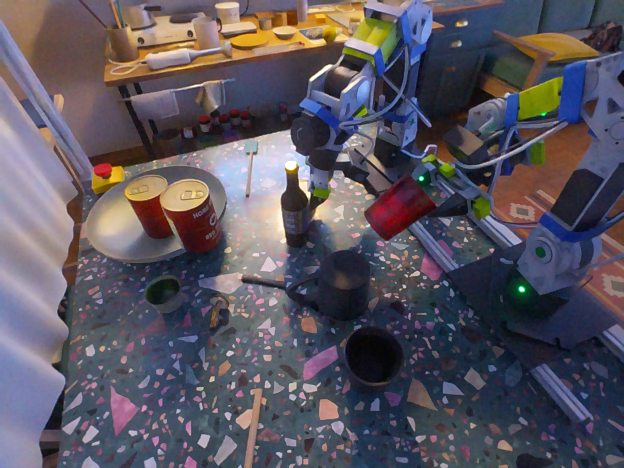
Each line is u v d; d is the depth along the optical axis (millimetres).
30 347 508
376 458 449
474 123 576
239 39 1574
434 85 2314
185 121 2247
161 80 2016
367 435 468
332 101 548
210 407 497
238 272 669
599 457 446
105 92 1941
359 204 803
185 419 486
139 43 1520
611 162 385
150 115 1411
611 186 410
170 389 515
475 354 546
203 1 1828
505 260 587
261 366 538
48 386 490
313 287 642
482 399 498
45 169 753
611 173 390
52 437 672
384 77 582
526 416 481
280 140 1004
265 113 2156
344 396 505
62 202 799
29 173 648
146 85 2002
